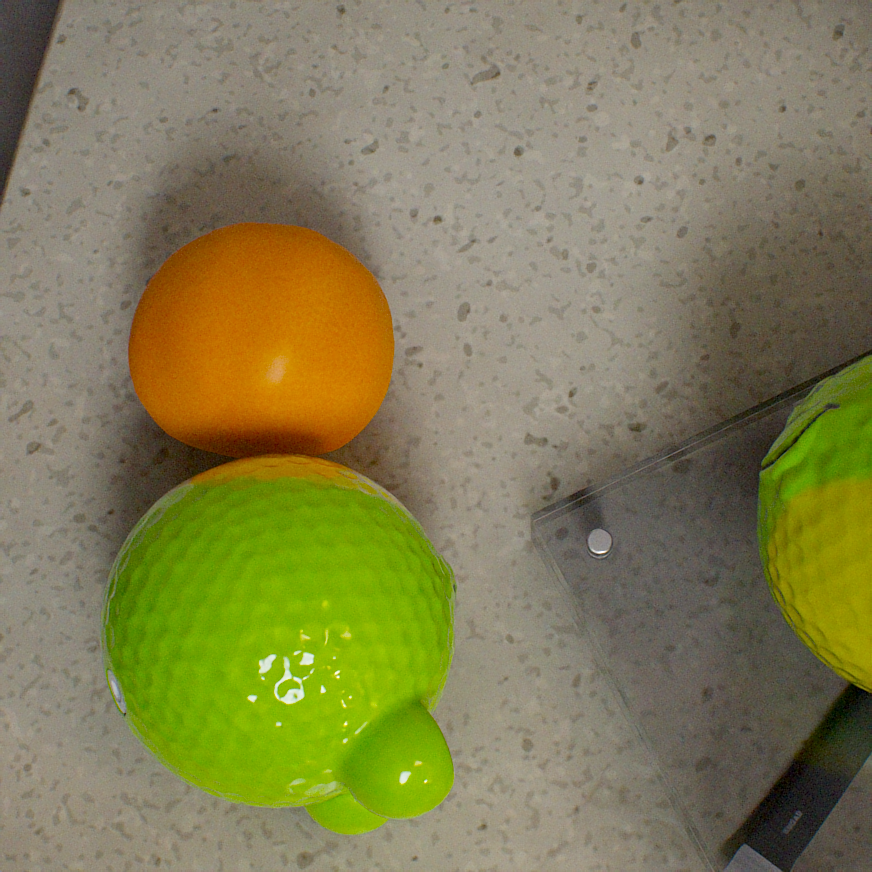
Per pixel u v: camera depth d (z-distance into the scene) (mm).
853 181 511
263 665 404
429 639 423
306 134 514
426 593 424
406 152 513
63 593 482
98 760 472
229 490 421
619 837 467
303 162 512
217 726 409
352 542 415
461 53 520
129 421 494
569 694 476
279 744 410
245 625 404
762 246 506
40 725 474
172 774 434
